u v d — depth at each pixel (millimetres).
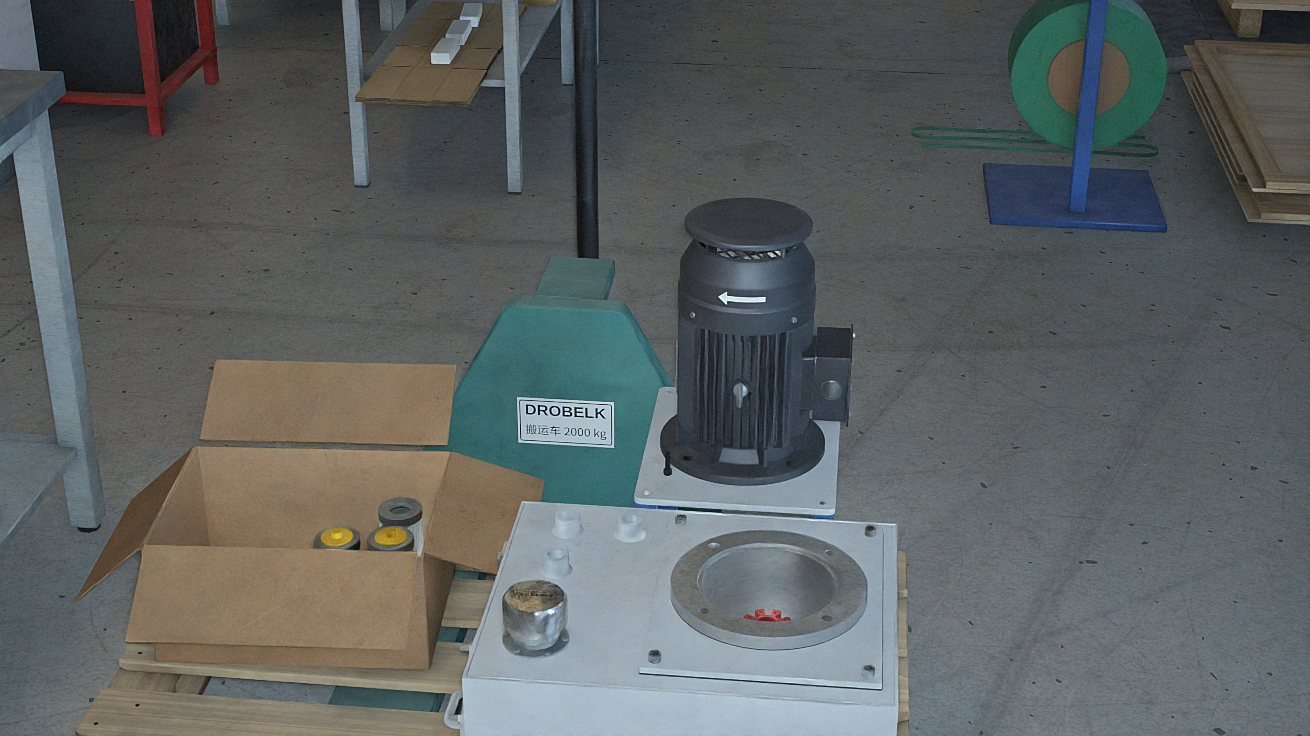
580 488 3361
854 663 2273
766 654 2289
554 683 2251
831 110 5553
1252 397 3924
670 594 2403
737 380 2720
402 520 2876
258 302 4323
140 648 2894
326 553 2756
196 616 2703
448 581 3025
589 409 3287
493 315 4266
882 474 3629
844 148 5262
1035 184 4965
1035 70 4693
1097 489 3581
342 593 2720
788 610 2506
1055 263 4548
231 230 4707
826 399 2756
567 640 2325
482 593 3036
